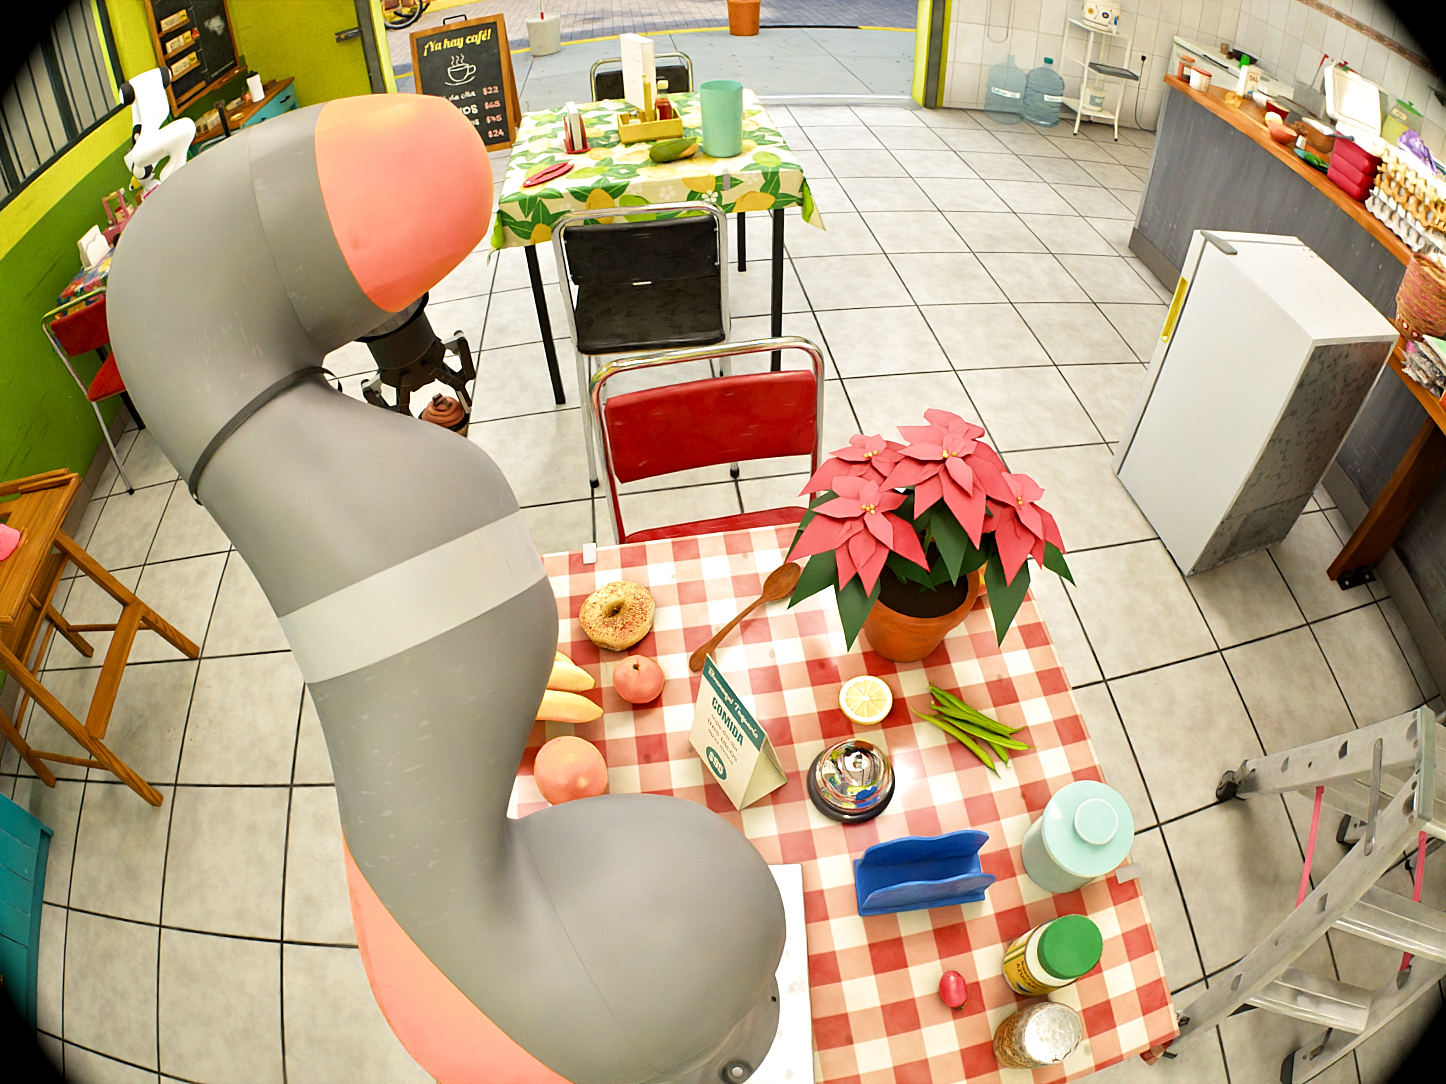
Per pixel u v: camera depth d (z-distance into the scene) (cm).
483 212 34.9
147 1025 112.3
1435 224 137.8
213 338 27.6
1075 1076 59.3
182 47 247.3
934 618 82.9
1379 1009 82.3
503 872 32.9
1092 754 83.8
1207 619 182.3
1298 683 166.8
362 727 30.0
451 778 30.7
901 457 81.9
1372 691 161.9
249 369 28.7
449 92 340.1
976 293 280.6
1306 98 297.1
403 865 30.1
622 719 89.5
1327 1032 91.8
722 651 95.2
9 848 117.4
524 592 33.7
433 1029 30.3
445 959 30.1
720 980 33.7
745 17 551.0
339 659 29.7
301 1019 121.7
